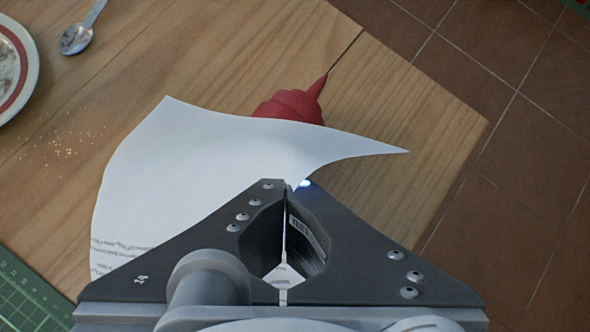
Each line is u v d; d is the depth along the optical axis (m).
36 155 0.312
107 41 0.346
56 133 0.319
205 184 0.191
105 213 0.237
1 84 0.318
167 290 0.077
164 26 0.358
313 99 0.311
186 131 0.295
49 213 0.302
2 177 0.304
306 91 0.325
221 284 0.073
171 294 0.077
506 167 1.211
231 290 0.074
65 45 0.336
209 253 0.077
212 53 0.357
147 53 0.349
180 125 0.308
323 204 0.133
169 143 0.282
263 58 0.363
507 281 1.113
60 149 0.316
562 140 1.267
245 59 0.360
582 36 1.399
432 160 0.359
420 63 1.269
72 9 0.350
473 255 1.120
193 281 0.072
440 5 1.344
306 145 0.174
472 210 1.157
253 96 0.351
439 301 0.085
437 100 0.376
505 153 1.224
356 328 0.062
